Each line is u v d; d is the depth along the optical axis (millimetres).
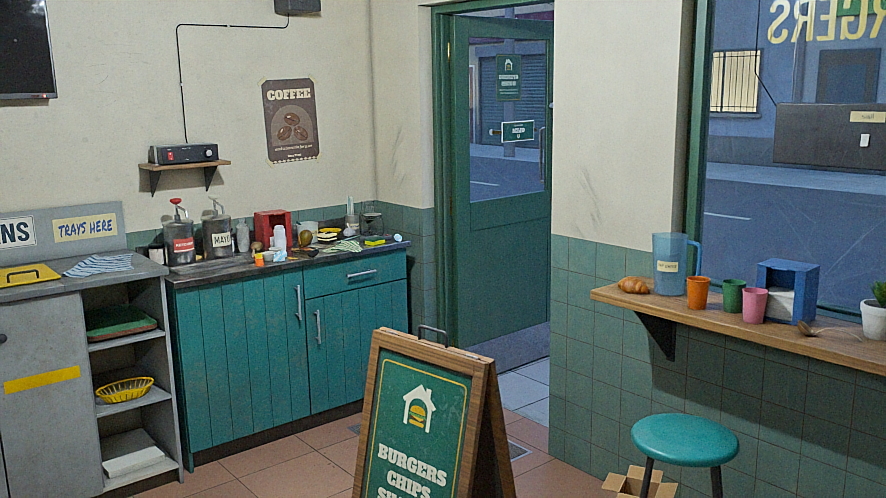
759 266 2389
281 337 3570
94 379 3406
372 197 4308
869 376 2353
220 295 3342
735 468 2770
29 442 2876
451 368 2355
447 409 2368
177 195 3594
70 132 3257
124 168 3422
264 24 3738
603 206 3063
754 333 2294
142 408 3600
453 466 2340
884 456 2354
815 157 2421
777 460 2636
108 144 3362
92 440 3025
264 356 3528
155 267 3105
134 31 3359
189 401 3326
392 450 2519
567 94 3122
